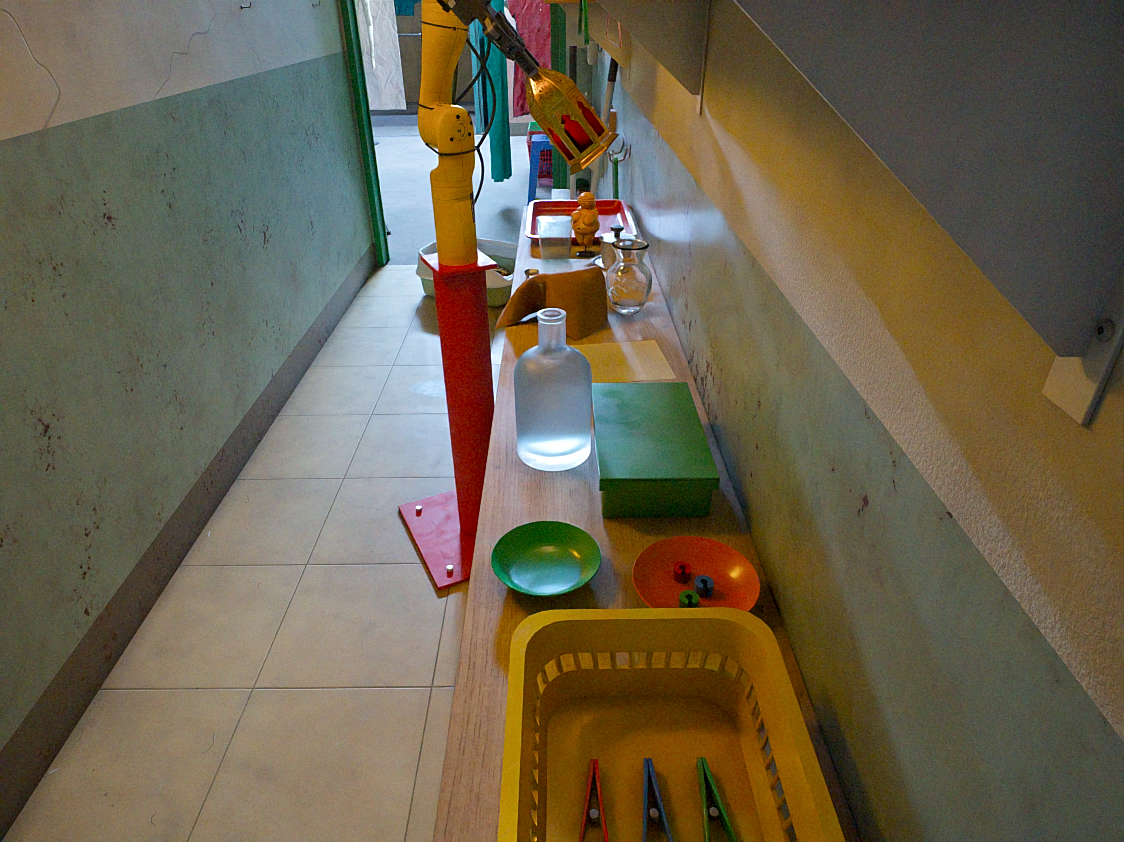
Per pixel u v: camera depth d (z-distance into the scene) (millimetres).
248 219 2355
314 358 2985
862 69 196
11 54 1321
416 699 1534
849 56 194
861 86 198
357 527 2035
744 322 702
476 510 1925
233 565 1902
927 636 356
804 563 537
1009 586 290
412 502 2114
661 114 1232
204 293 2056
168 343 1861
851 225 443
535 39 5457
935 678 349
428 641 1672
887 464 399
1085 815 247
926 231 353
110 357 1616
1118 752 232
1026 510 279
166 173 1857
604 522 705
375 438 2446
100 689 1559
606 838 425
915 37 191
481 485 1885
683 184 1029
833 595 480
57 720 1425
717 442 829
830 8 188
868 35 191
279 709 1514
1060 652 260
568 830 440
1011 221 218
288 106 2717
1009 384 289
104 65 1599
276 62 2601
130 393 1692
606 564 653
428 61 1407
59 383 1448
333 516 2079
